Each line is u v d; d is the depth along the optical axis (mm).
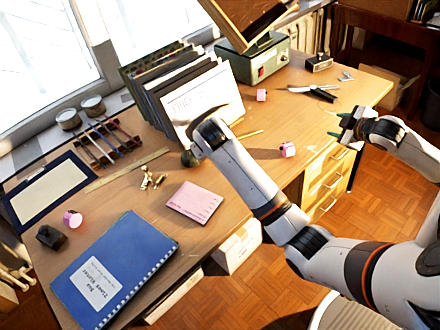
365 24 1873
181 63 1083
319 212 1464
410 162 648
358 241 409
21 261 1516
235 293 1370
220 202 849
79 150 1110
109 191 952
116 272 733
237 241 1296
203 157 700
